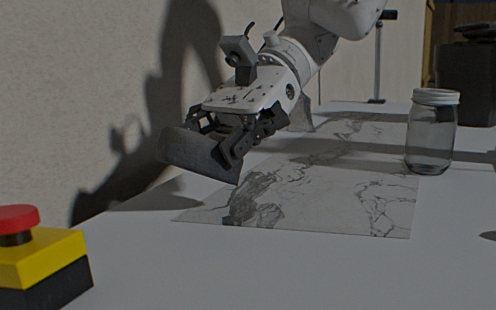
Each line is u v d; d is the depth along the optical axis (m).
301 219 0.579
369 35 2.758
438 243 0.516
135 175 0.772
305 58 0.654
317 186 0.713
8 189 0.548
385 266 0.462
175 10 0.844
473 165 0.849
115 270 0.451
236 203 0.636
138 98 0.763
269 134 0.574
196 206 0.623
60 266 0.379
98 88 0.675
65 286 0.386
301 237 0.530
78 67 0.636
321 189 0.699
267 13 1.253
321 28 0.681
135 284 0.425
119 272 0.447
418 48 6.560
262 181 0.738
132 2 0.731
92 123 0.669
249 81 0.605
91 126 0.668
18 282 0.346
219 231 0.546
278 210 0.610
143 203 0.640
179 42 0.864
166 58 0.829
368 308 0.388
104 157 0.698
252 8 1.159
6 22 0.529
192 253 0.488
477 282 0.432
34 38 0.566
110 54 0.693
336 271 0.451
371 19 0.631
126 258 0.476
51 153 0.604
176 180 0.748
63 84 0.614
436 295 0.409
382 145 1.003
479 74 1.183
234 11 1.067
